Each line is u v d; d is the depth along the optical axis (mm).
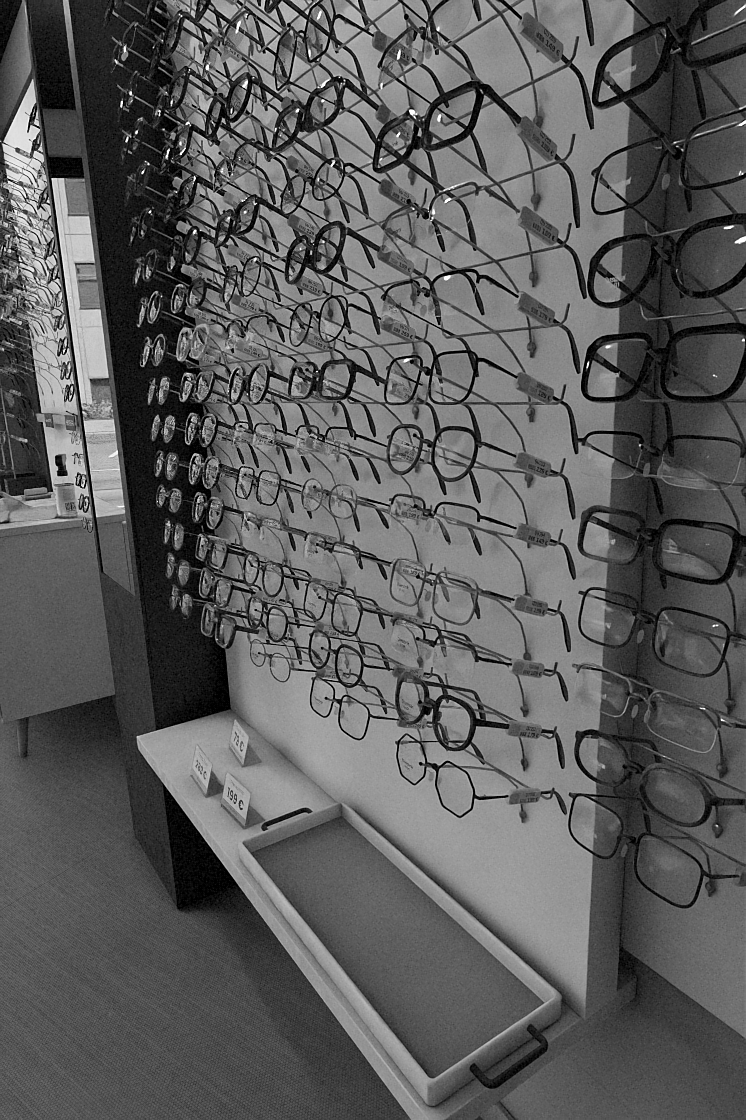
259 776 1314
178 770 1345
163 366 1414
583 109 603
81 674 2425
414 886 1002
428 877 985
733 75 551
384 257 718
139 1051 1312
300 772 1322
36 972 1501
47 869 1825
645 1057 860
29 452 3323
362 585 1033
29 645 2315
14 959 1538
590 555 567
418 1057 748
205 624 1214
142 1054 1306
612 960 799
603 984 798
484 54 682
